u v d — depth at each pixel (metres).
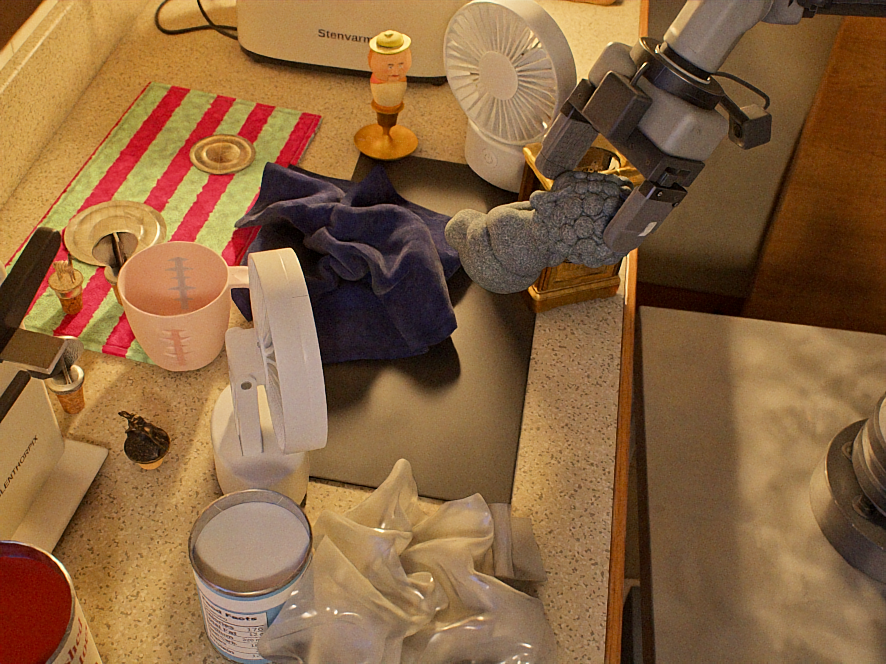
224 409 0.775
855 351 1.173
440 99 1.165
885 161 1.800
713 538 0.989
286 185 0.985
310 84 1.167
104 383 0.854
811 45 1.750
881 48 1.685
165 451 0.784
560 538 0.782
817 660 0.910
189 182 1.030
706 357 1.150
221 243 0.972
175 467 0.802
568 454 0.837
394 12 1.107
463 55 0.987
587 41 1.271
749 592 0.952
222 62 1.185
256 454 0.749
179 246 0.857
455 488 0.804
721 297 2.179
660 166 0.688
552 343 0.920
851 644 0.923
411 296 0.907
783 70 1.791
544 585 0.754
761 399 1.113
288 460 0.747
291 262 0.677
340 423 0.839
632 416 1.292
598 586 0.757
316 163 1.071
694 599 0.943
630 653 1.454
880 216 1.865
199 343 0.831
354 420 0.843
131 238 0.873
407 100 1.159
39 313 0.896
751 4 0.653
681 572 0.961
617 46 0.711
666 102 0.681
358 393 0.862
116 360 0.871
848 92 1.736
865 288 1.959
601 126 0.692
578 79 1.212
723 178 1.973
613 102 0.685
